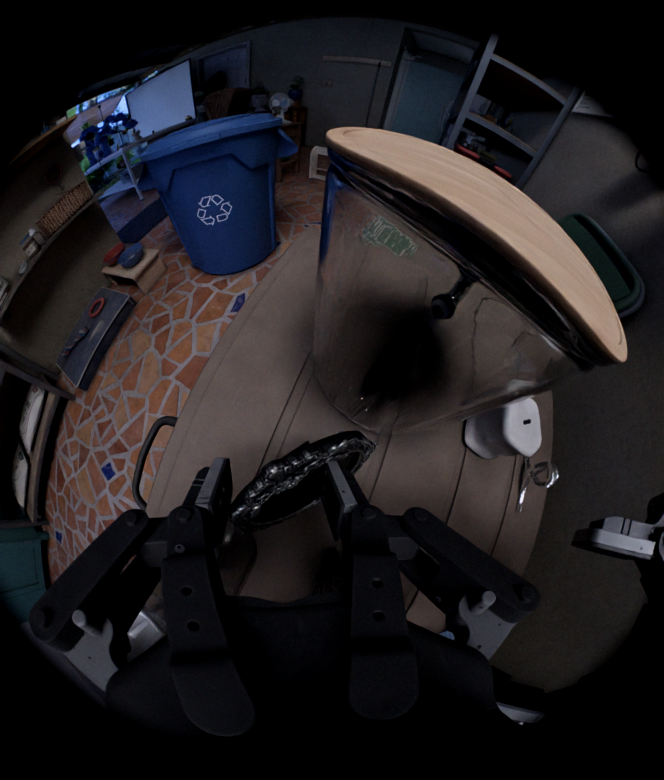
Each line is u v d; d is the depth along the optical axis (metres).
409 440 0.228
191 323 0.856
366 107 1.212
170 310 0.868
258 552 0.176
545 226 0.053
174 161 0.328
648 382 0.103
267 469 0.066
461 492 0.214
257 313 0.257
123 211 1.235
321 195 1.319
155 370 0.770
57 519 0.421
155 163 0.312
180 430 0.207
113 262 0.716
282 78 0.808
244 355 0.238
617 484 0.133
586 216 0.189
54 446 0.550
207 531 0.057
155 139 1.267
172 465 0.194
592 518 0.158
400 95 1.210
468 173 0.053
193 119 0.924
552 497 0.280
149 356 0.786
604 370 0.224
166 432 0.703
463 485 0.217
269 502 0.110
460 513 0.206
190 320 0.861
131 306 0.821
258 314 0.257
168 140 0.253
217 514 0.068
